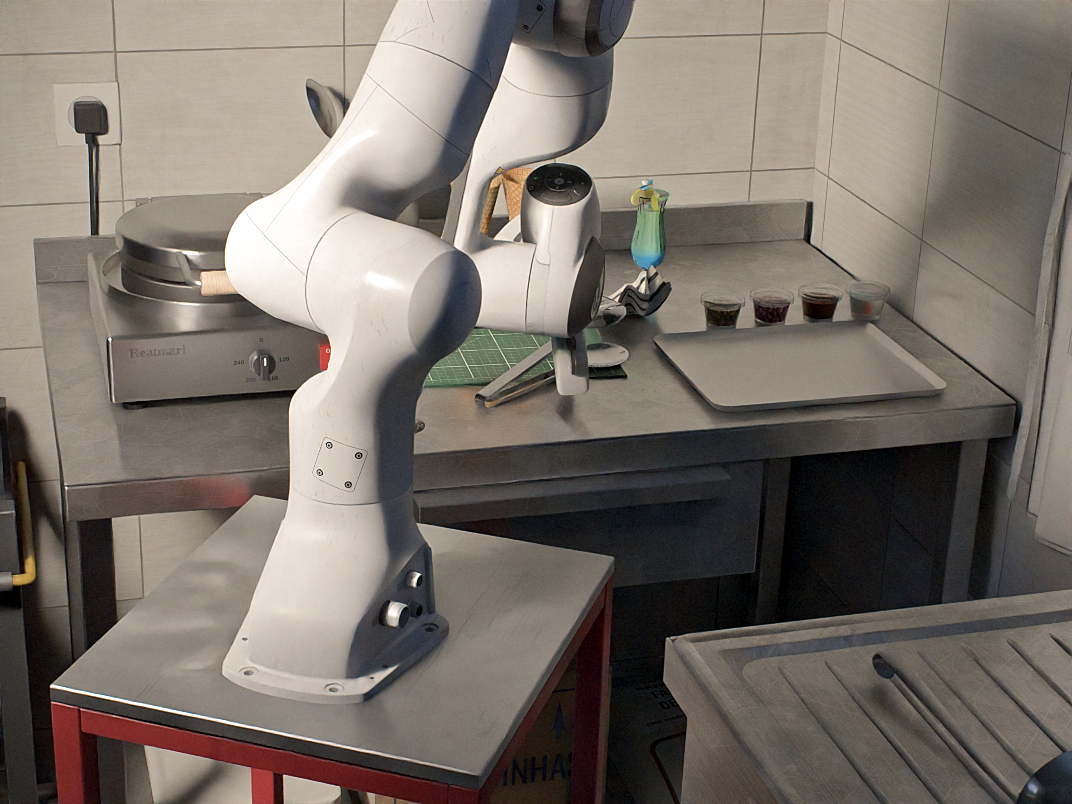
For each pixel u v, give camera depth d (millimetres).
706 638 1726
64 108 2488
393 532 1699
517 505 2105
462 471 2102
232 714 1618
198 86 2531
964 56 2372
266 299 1654
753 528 2244
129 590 2781
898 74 2546
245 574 1849
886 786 1530
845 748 1574
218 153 2572
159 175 2562
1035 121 2224
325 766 1594
